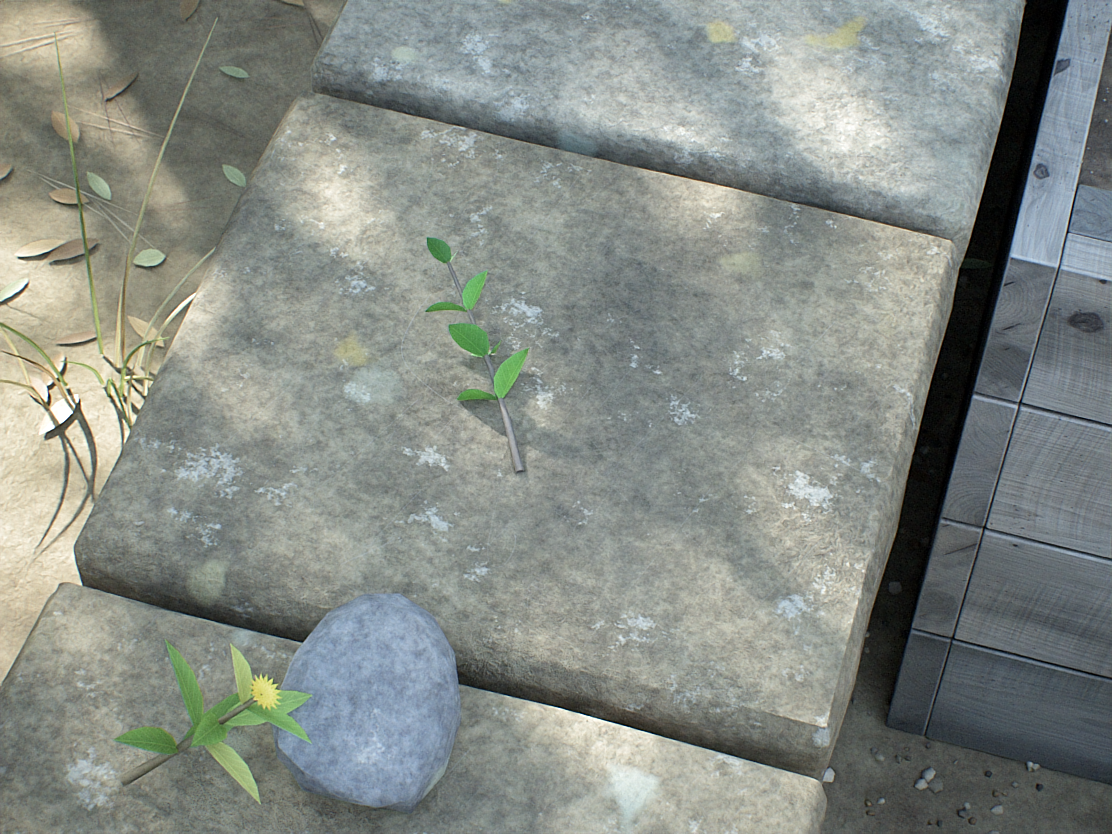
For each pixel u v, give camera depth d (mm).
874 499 1545
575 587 1495
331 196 1670
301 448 1546
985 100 1753
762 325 1623
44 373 2484
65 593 1476
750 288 1641
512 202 1675
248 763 1415
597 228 1665
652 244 1659
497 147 1704
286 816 1396
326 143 1698
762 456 1560
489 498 1531
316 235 1649
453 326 1551
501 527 1519
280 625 1495
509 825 1399
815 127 1729
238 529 1508
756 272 1649
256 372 1579
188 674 1352
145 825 1388
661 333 1615
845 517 1536
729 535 1524
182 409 1559
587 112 1727
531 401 1577
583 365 1596
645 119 1726
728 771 1427
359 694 1373
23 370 2460
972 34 1791
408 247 1647
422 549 1506
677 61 1760
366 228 1655
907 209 1700
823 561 1516
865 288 1646
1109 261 1810
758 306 1632
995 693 2210
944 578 2107
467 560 1503
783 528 1529
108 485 1524
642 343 1609
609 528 1522
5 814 1388
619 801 1412
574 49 1762
